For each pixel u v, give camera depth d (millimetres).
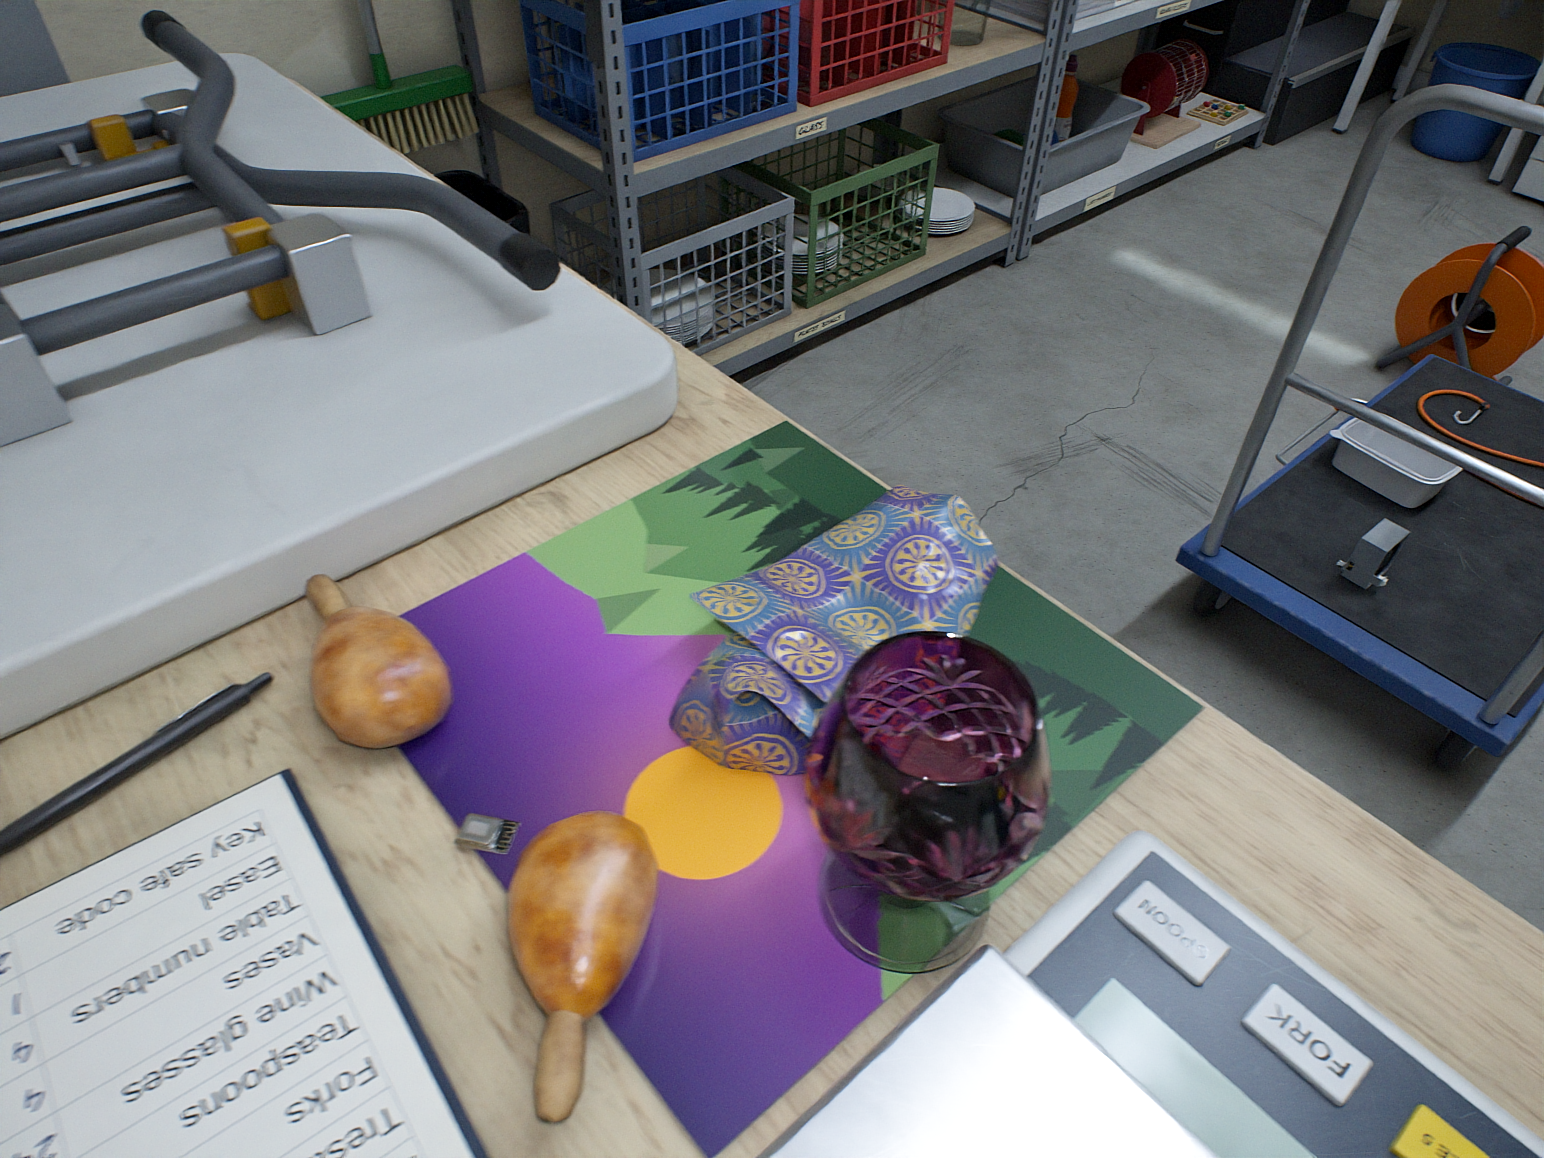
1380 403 1976
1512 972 429
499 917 437
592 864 406
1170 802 485
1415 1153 322
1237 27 3274
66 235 717
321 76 1843
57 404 597
